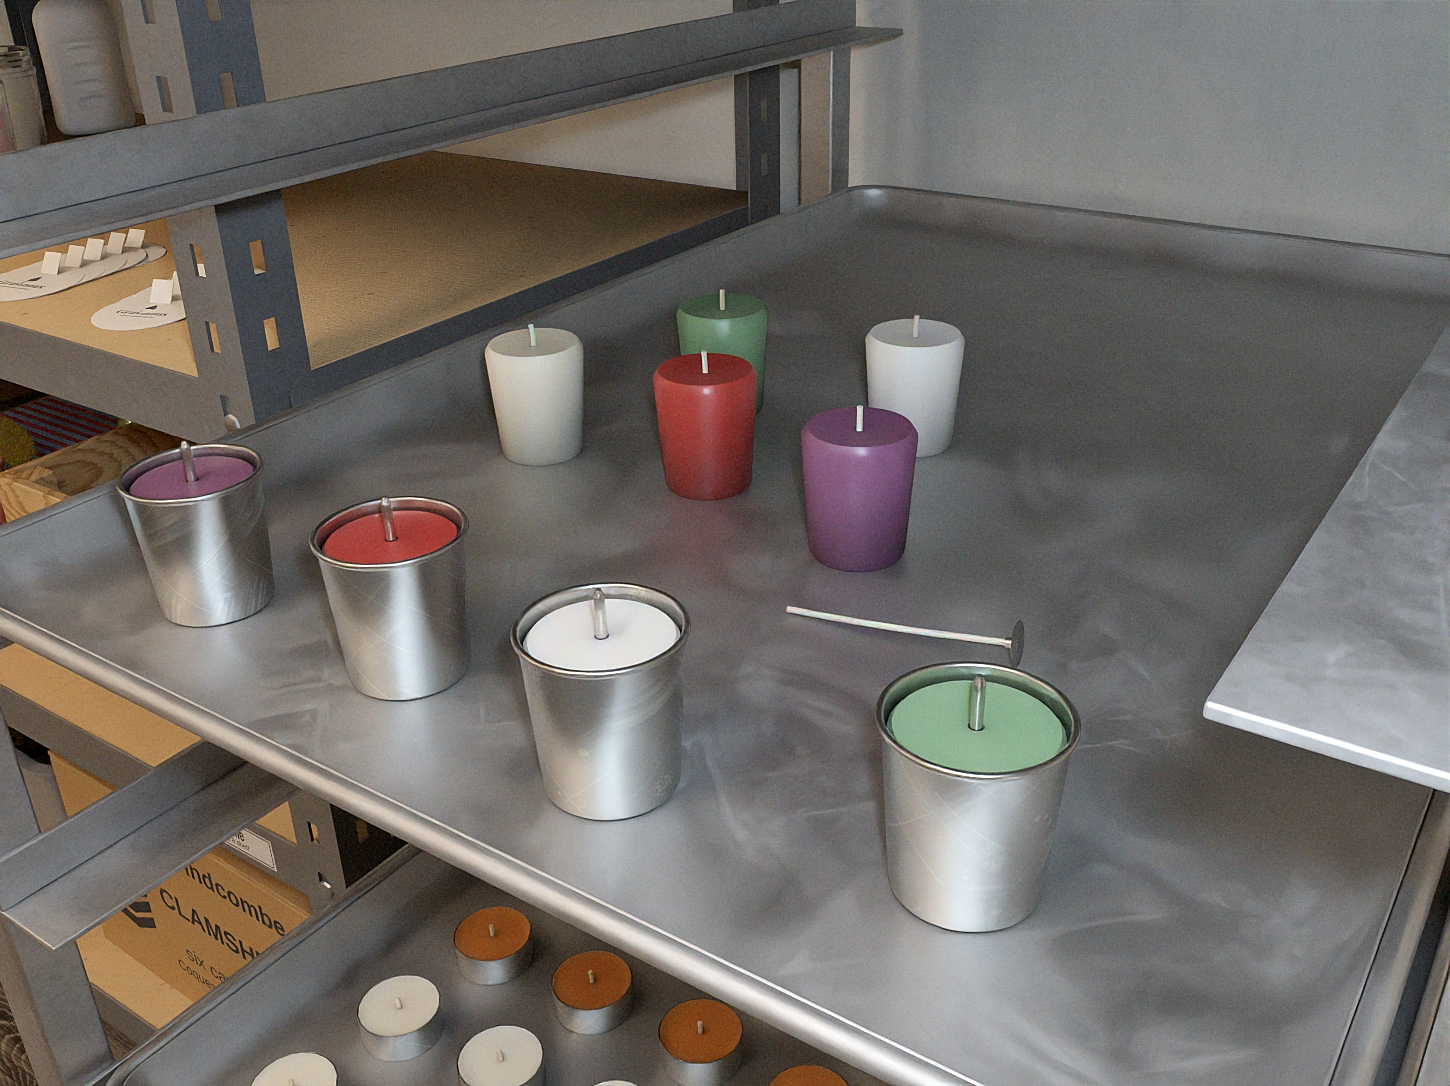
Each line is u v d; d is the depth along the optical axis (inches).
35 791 47.63
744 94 38.97
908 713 12.70
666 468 21.31
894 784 12.37
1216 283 30.67
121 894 21.03
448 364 25.08
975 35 35.77
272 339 28.98
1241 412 23.84
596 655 13.74
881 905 13.04
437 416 24.47
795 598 18.37
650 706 13.68
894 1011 11.85
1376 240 32.15
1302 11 31.15
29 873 20.94
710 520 20.55
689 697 16.30
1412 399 11.33
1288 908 12.85
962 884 12.35
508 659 17.17
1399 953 11.09
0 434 52.83
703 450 20.68
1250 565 18.87
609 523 20.54
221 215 24.47
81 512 19.66
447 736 15.71
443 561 15.77
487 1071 23.14
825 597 18.37
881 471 18.16
